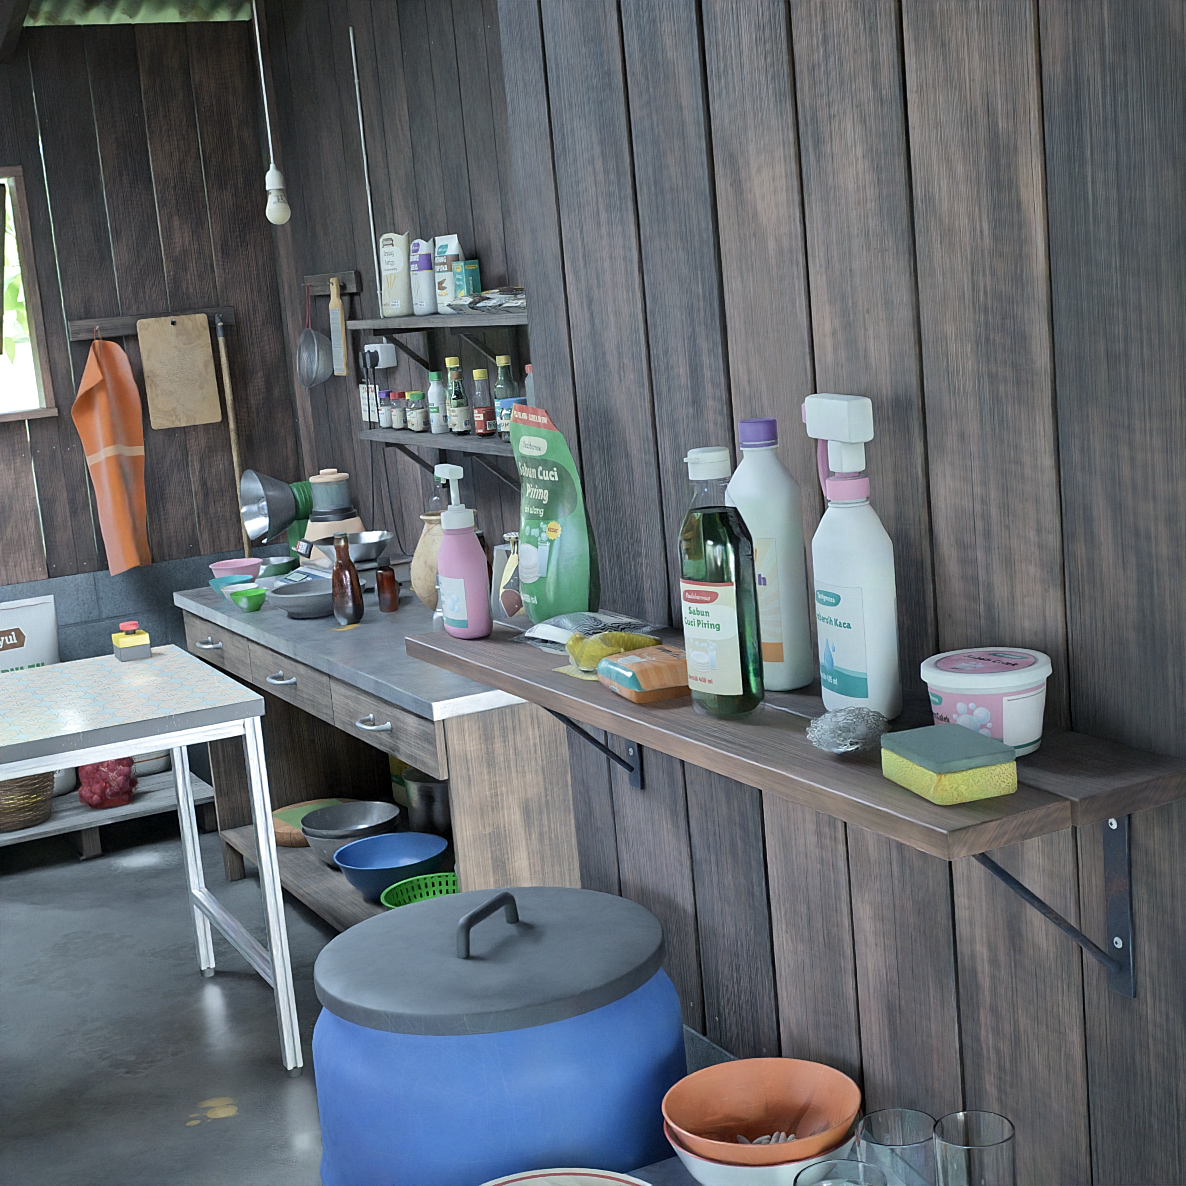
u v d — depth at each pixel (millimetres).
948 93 1399
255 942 4008
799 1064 1743
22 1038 4170
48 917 4984
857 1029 1724
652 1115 1819
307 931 4693
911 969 1626
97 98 5738
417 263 4753
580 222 1948
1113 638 1333
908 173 1459
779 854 1795
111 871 5337
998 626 1447
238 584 4782
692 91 1714
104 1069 3960
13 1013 4323
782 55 1580
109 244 5804
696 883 1953
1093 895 1397
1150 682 1307
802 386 1633
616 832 2105
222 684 3857
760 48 1607
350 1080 1795
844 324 1561
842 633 1453
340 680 3955
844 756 1373
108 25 5728
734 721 1503
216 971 4473
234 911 4895
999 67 1345
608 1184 1650
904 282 1481
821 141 1549
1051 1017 1466
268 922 3772
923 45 1416
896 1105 1681
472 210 4659
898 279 1487
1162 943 1339
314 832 4662
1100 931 1396
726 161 1683
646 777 2018
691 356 1791
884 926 1652
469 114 4580
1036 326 1354
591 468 2016
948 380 1453
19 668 5623
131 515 5827
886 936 1652
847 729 1357
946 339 1447
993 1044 1539
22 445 5755
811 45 1540
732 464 1759
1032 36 1310
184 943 4687
